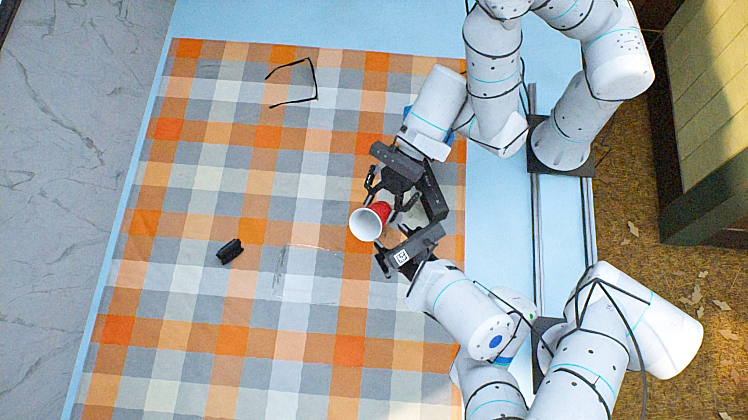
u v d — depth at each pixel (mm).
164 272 1386
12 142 1017
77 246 1270
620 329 866
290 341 1324
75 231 1256
